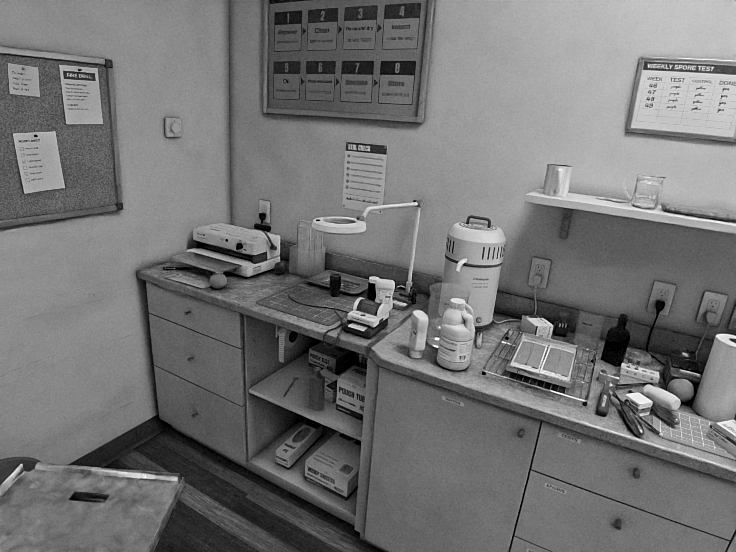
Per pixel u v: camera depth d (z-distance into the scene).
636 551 1.215
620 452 1.175
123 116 1.860
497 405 1.298
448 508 1.498
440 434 1.442
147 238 2.091
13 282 1.622
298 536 1.838
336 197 2.156
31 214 1.618
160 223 2.136
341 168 2.105
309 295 1.920
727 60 1.325
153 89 1.951
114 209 1.895
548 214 1.712
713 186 1.432
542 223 1.730
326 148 2.118
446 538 1.534
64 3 1.560
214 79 2.223
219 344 1.937
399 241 2.050
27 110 1.529
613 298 1.669
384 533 1.673
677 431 1.161
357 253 2.175
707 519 1.103
